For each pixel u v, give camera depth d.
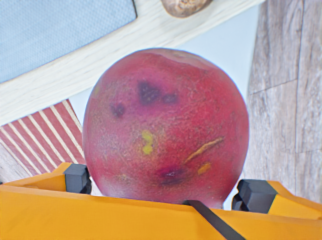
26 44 0.274
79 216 0.061
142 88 0.082
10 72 0.304
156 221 0.060
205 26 0.219
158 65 0.084
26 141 1.433
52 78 0.297
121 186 0.090
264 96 0.899
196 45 0.470
